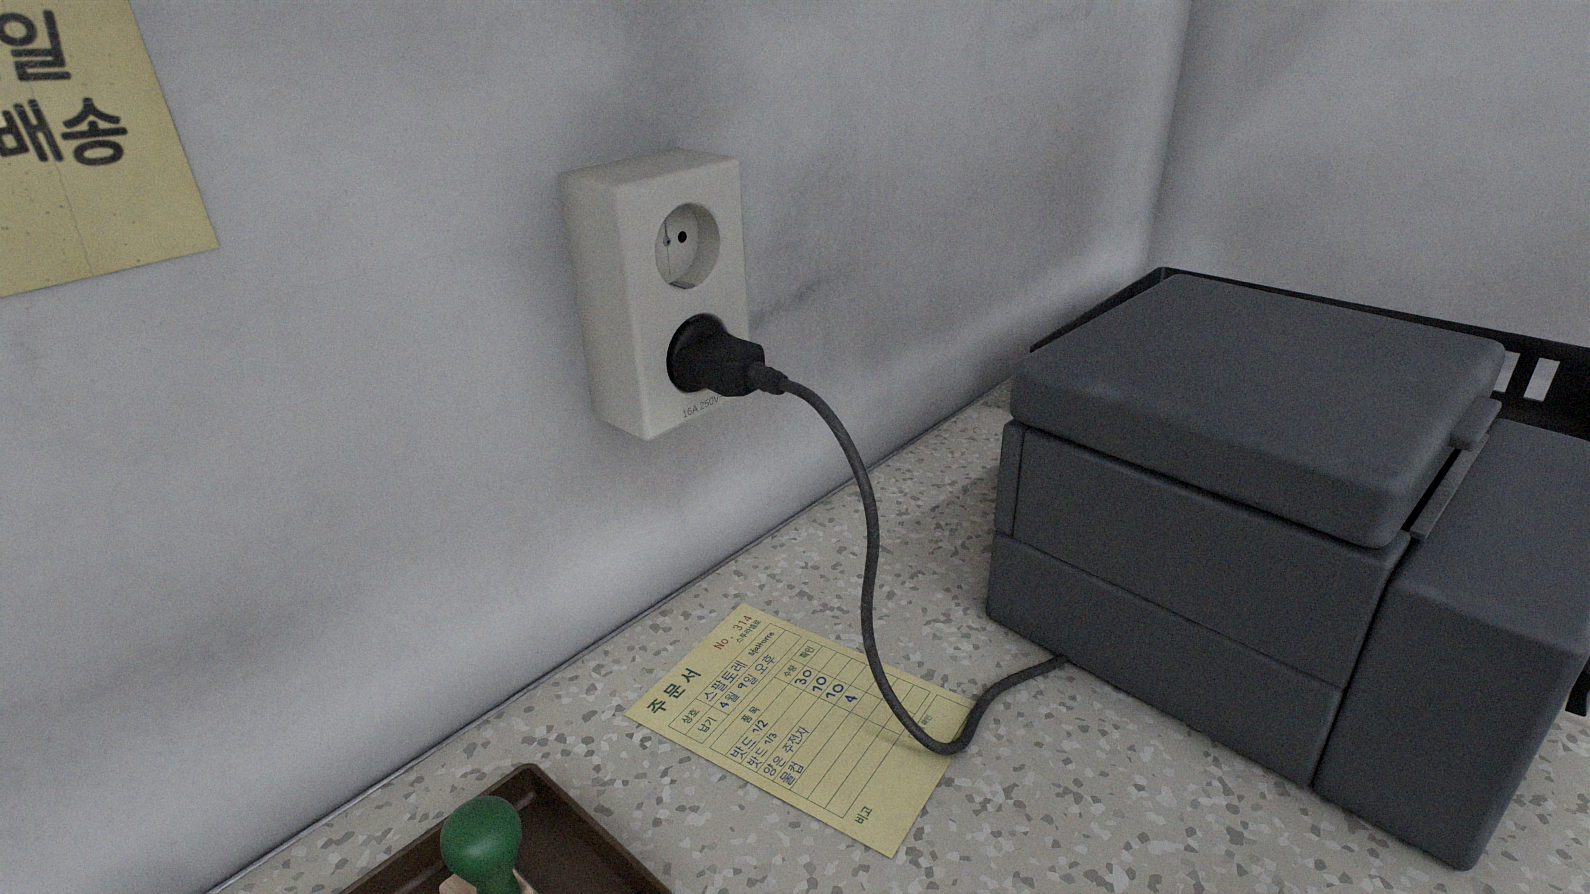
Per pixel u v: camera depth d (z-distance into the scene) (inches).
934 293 25.15
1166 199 35.52
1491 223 28.81
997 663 18.13
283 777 14.55
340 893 13.03
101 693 12.11
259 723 13.95
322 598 14.10
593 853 14.28
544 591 17.57
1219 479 14.21
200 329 11.65
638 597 19.71
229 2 10.80
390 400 13.93
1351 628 13.53
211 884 14.18
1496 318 29.67
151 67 10.41
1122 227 33.94
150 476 11.74
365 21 12.00
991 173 25.46
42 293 10.32
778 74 18.01
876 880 13.94
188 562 12.43
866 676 17.87
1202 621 15.38
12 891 12.04
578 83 14.69
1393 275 31.21
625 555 18.99
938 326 25.88
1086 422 15.62
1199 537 14.83
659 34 15.58
